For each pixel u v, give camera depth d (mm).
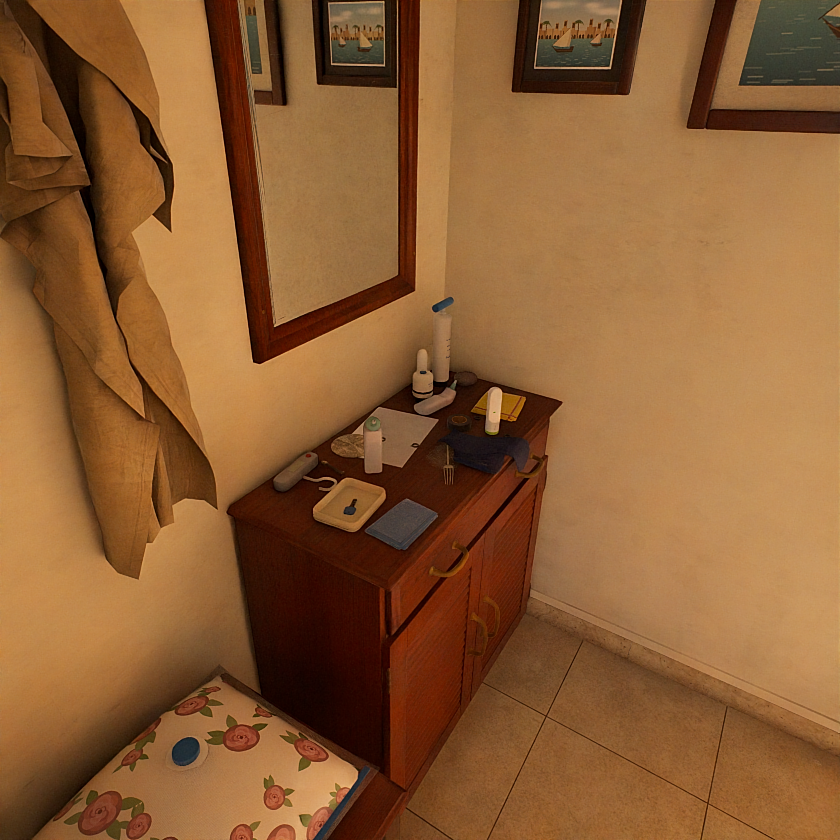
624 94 1327
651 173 1381
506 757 1692
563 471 1828
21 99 664
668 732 1769
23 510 898
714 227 1359
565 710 1818
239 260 1106
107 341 830
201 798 945
